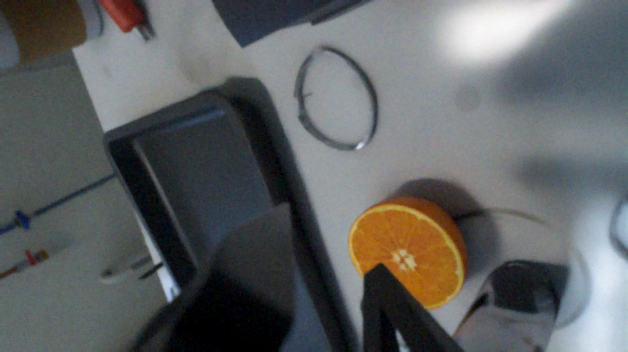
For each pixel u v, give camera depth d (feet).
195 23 0.979
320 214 1.030
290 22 0.503
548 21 0.576
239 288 0.245
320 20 0.649
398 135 0.795
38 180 4.150
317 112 0.885
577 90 0.593
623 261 0.664
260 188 0.955
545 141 0.648
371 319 0.499
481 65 0.651
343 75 0.806
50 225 4.291
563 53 0.582
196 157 1.215
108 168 4.664
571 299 0.745
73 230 4.471
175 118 1.057
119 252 4.902
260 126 0.969
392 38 0.715
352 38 0.759
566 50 0.579
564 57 0.584
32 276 4.232
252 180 1.108
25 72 3.950
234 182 1.161
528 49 0.604
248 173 1.104
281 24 0.510
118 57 1.234
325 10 0.591
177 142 1.237
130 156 1.380
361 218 0.807
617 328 0.721
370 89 0.781
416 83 0.726
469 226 0.797
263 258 0.301
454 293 0.762
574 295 0.738
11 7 1.012
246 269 0.268
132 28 1.052
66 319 4.548
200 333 0.238
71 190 4.398
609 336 0.736
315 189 0.999
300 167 0.994
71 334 4.613
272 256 0.316
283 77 0.897
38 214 4.031
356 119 0.835
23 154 4.022
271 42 0.872
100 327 4.856
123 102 1.337
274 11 0.499
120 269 4.693
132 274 5.069
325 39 0.793
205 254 1.467
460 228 0.811
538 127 0.644
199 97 0.932
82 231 4.545
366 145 0.850
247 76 0.959
